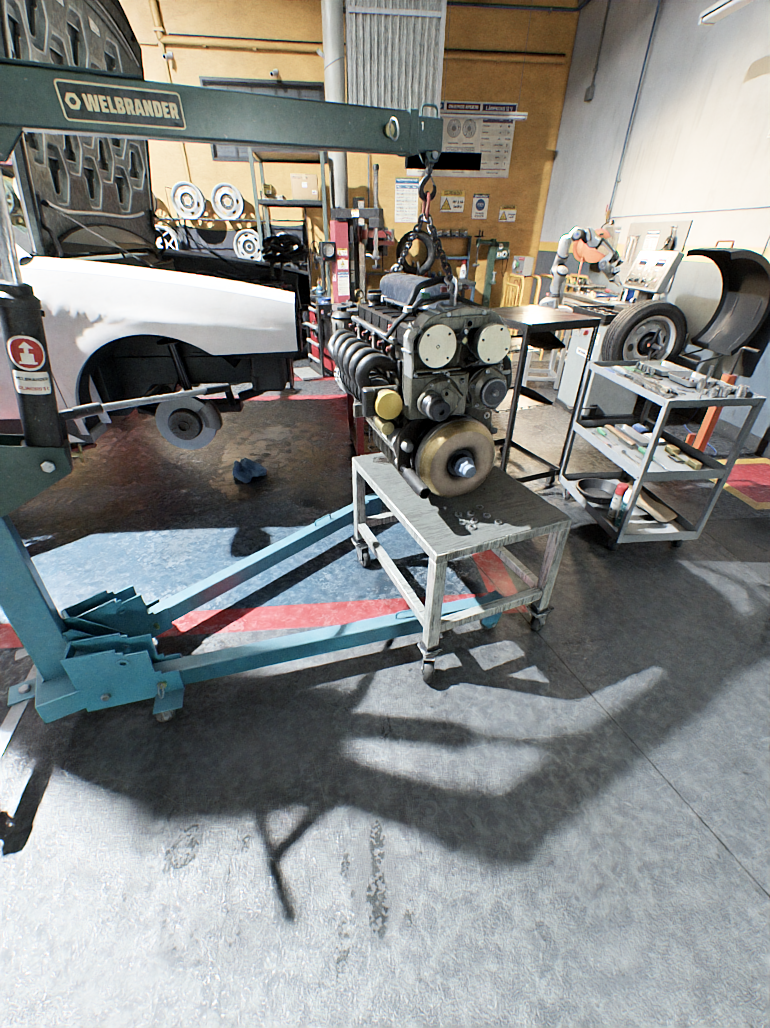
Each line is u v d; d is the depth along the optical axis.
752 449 3.540
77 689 1.421
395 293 1.644
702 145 3.903
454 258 6.848
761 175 3.388
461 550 1.418
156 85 0.958
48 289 1.892
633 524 2.426
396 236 6.745
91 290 1.910
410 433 1.512
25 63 0.855
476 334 1.311
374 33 4.615
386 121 1.220
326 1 4.414
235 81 5.680
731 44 3.603
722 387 2.050
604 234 5.106
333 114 1.149
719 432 3.836
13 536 1.218
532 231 6.894
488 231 6.833
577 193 5.868
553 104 6.117
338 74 4.688
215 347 2.058
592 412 4.023
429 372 1.367
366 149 1.228
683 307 4.173
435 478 1.480
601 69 5.271
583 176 5.716
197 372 2.500
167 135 1.003
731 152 3.629
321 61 5.664
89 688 1.432
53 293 1.898
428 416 1.417
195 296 1.975
